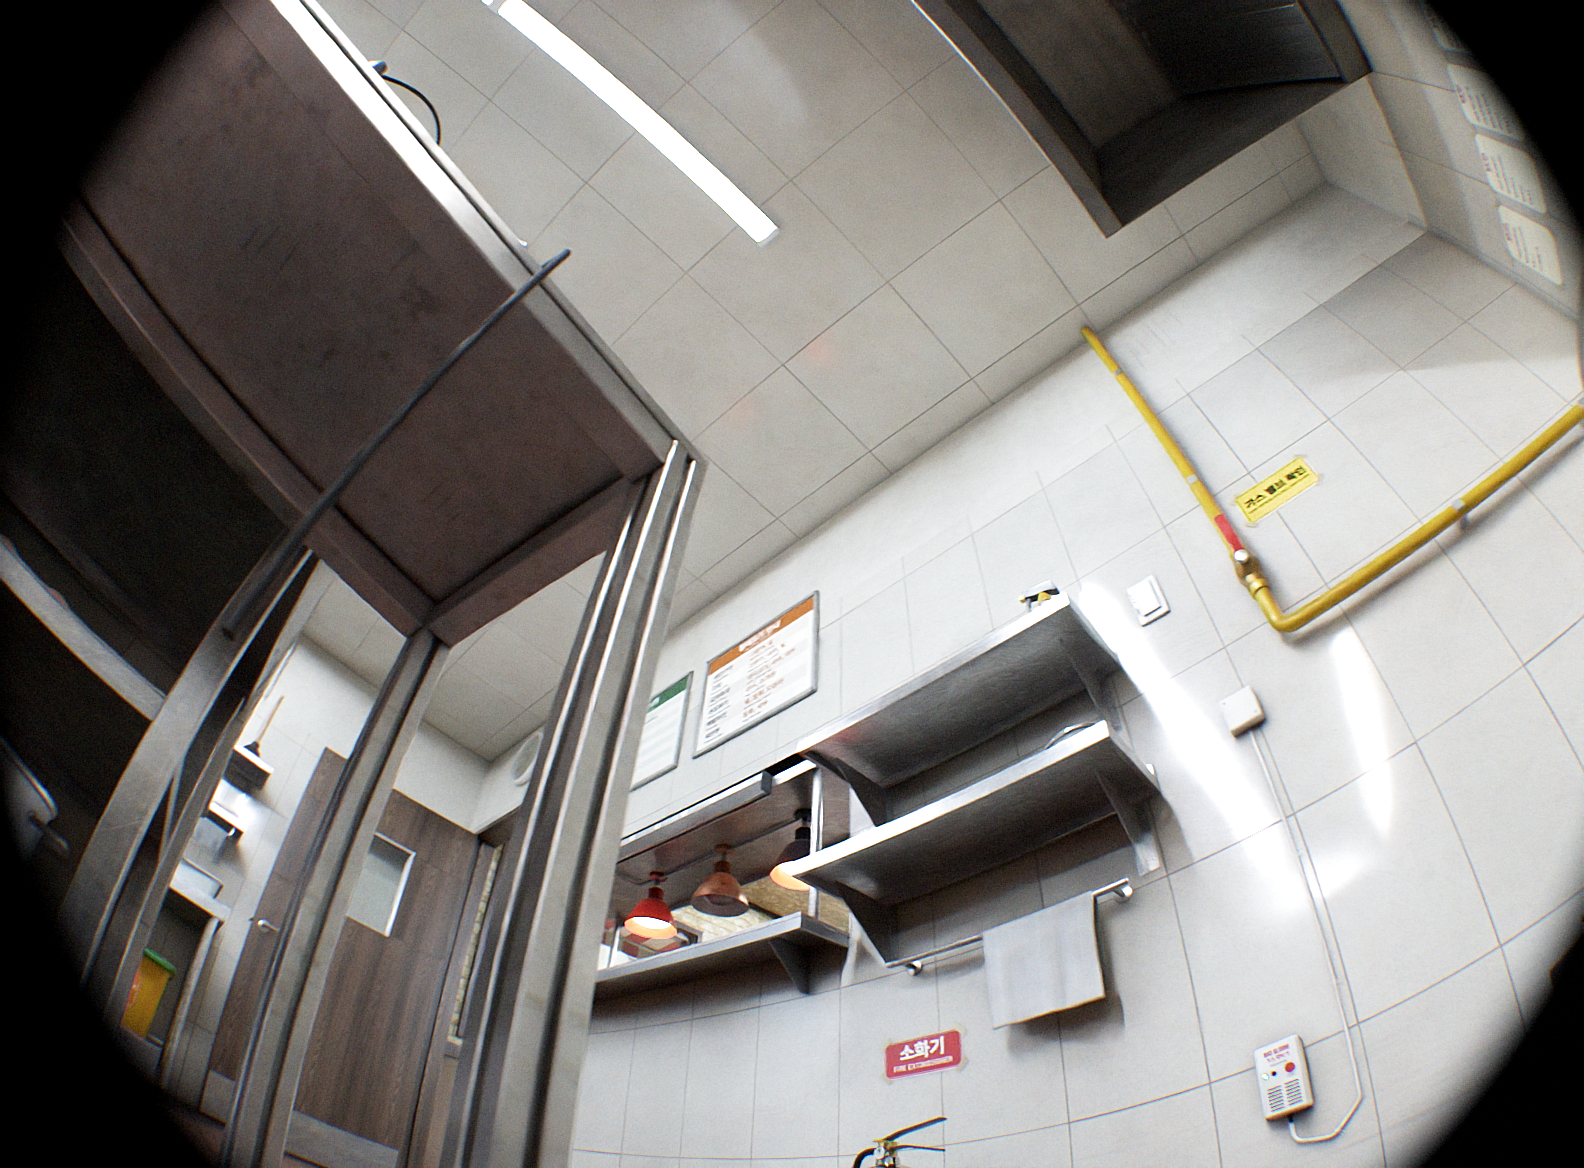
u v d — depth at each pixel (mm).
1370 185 1562
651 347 2404
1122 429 1950
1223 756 1198
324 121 371
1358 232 1620
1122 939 1119
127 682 421
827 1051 1371
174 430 646
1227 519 1504
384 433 279
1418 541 1043
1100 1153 865
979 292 2253
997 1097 1062
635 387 569
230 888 2374
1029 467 2159
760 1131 1318
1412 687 969
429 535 663
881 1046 1298
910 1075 1205
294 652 3284
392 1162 2052
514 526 656
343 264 482
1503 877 667
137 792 387
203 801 817
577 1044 267
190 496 710
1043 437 2197
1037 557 1902
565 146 1938
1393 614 1069
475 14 1608
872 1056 1294
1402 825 858
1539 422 942
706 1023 1650
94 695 463
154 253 442
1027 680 1551
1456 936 680
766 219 2096
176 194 410
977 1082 1110
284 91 375
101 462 667
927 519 2378
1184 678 1363
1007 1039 1135
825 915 5109
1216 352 1834
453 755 3826
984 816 1325
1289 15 1121
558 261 468
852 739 1686
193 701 469
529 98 1821
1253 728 1182
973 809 1309
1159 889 1131
